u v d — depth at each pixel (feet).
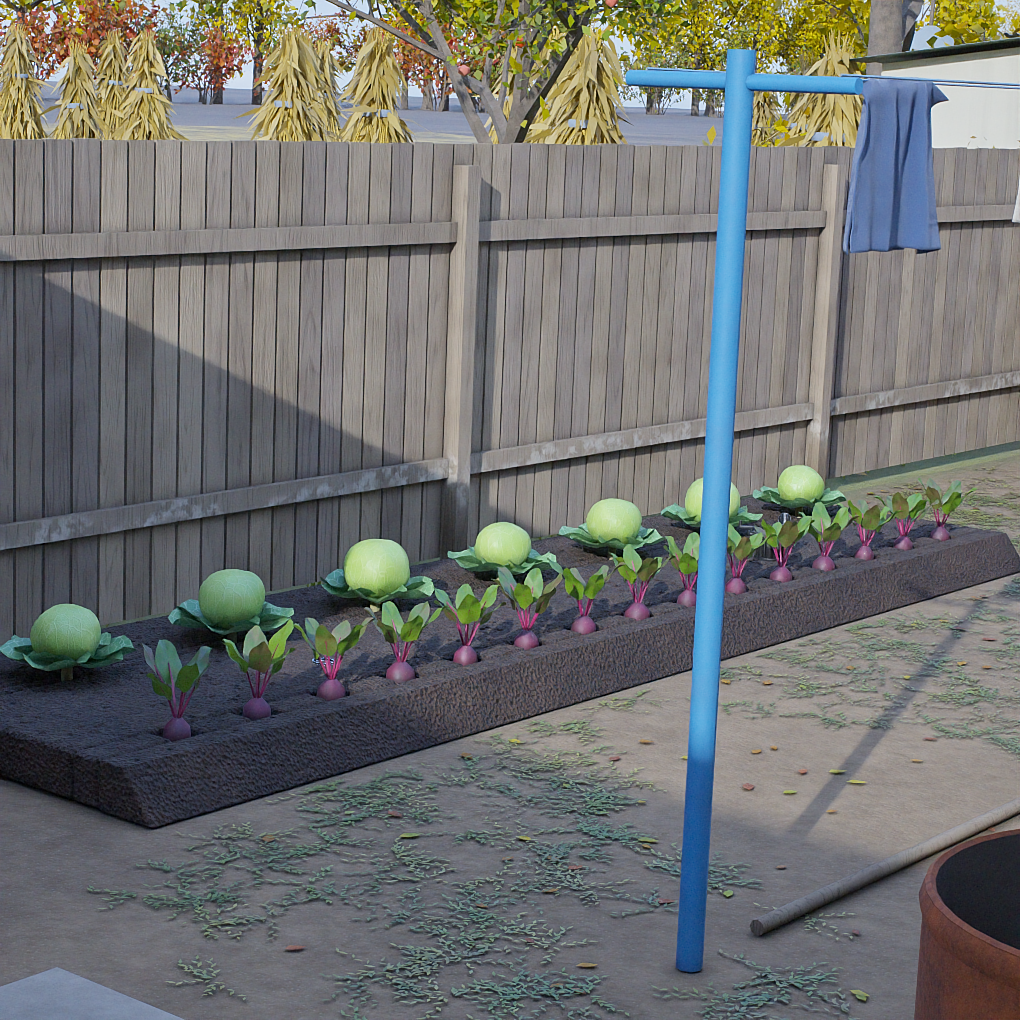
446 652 21.851
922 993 8.714
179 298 23.664
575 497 29.449
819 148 32.752
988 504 33.698
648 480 30.663
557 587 24.885
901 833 18.406
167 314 23.537
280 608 22.375
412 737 20.128
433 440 27.099
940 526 28.708
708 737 15.003
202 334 23.958
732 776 19.758
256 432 24.789
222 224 23.949
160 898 16.236
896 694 22.707
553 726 21.077
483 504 28.008
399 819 18.246
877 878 17.174
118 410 23.213
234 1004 14.489
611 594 24.648
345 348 25.685
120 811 17.919
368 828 17.997
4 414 22.094
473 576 25.267
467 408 27.140
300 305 25.049
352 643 20.110
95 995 14.508
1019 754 20.782
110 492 23.292
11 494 22.305
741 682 22.927
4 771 18.794
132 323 23.187
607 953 15.597
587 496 29.648
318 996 14.669
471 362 27.072
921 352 35.943
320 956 15.337
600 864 17.380
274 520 25.207
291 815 18.237
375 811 18.356
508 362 27.979
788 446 33.289
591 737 20.770
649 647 23.025
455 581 24.977
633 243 29.613
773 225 31.935
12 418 22.177
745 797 19.182
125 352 23.226
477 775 19.423
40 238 21.994
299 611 23.281
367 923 15.971
